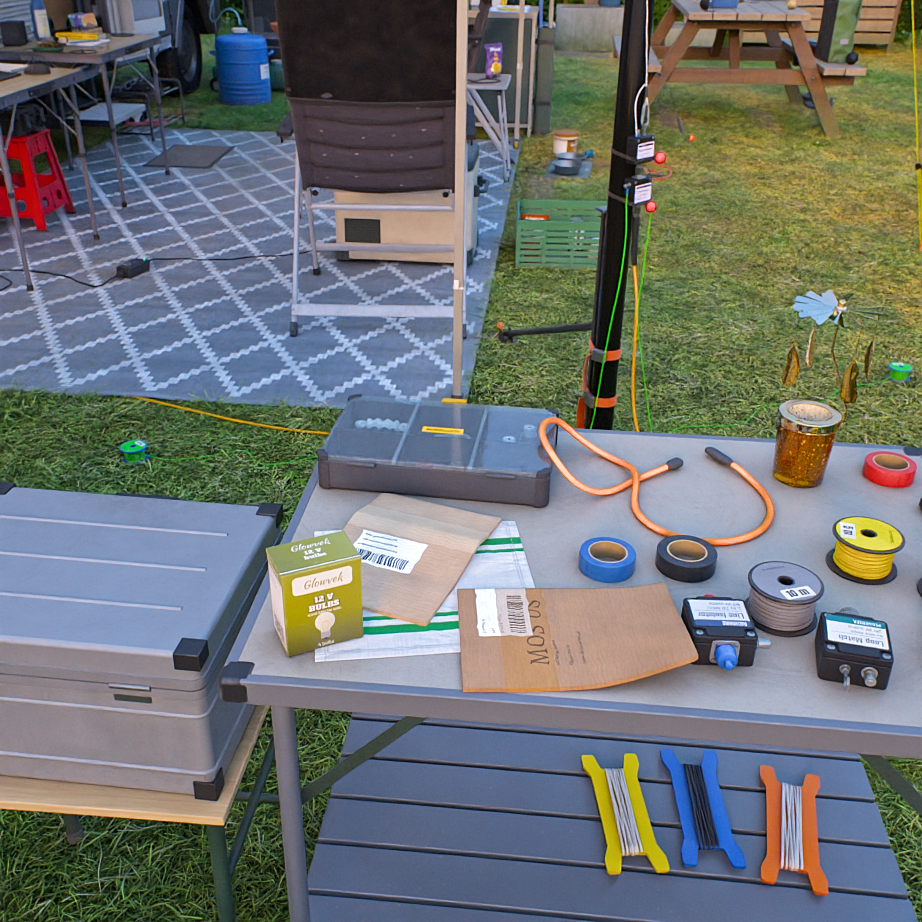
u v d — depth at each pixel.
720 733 0.881
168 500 1.313
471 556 1.067
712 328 3.676
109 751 1.123
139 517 1.276
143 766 1.126
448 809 1.325
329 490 1.205
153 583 1.153
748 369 3.354
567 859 1.259
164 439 2.869
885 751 0.872
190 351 3.421
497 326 3.601
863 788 1.368
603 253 2.553
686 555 1.092
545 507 1.177
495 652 0.940
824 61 6.586
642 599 1.008
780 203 5.203
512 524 1.142
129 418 2.942
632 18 2.278
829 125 6.651
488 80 5.415
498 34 6.290
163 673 1.059
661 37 7.612
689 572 1.043
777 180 5.648
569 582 1.047
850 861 1.265
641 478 1.228
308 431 2.910
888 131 6.864
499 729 1.459
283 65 3.158
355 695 0.902
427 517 1.136
